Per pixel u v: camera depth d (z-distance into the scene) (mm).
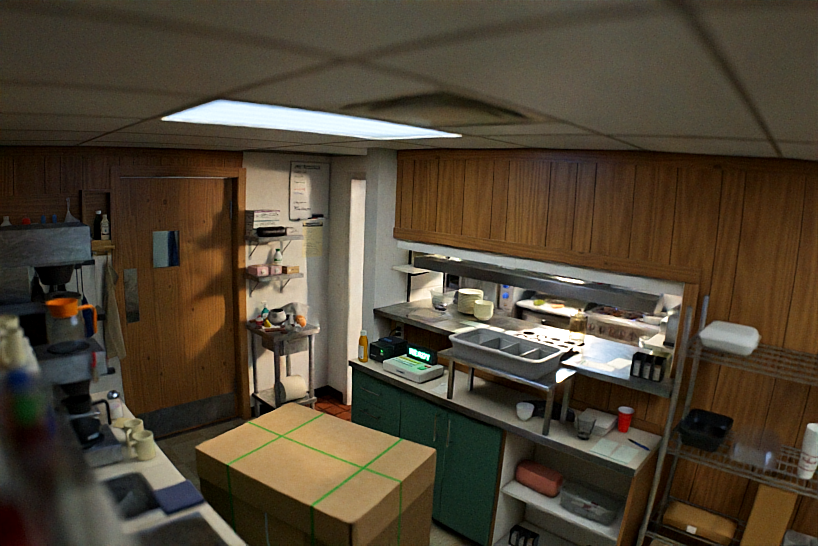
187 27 684
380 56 885
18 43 661
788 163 1731
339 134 2371
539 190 2584
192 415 3849
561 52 771
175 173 3399
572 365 2350
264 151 3922
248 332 4067
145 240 3391
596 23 616
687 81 846
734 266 1944
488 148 2764
